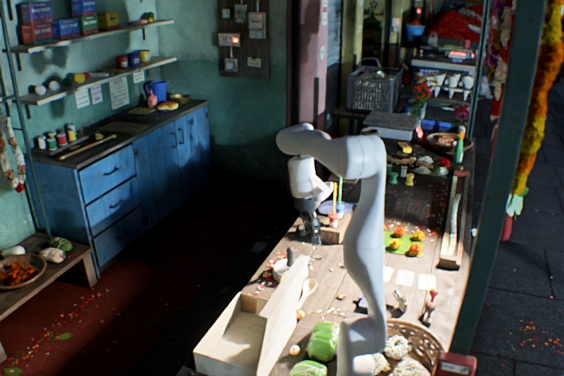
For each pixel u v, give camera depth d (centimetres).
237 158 396.2
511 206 98.6
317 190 131.4
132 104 360.2
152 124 318.3
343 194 239.7
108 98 332.8
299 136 118.3
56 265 253.9
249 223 356.5
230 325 149.8
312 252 191.7
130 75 351.2
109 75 301.8
